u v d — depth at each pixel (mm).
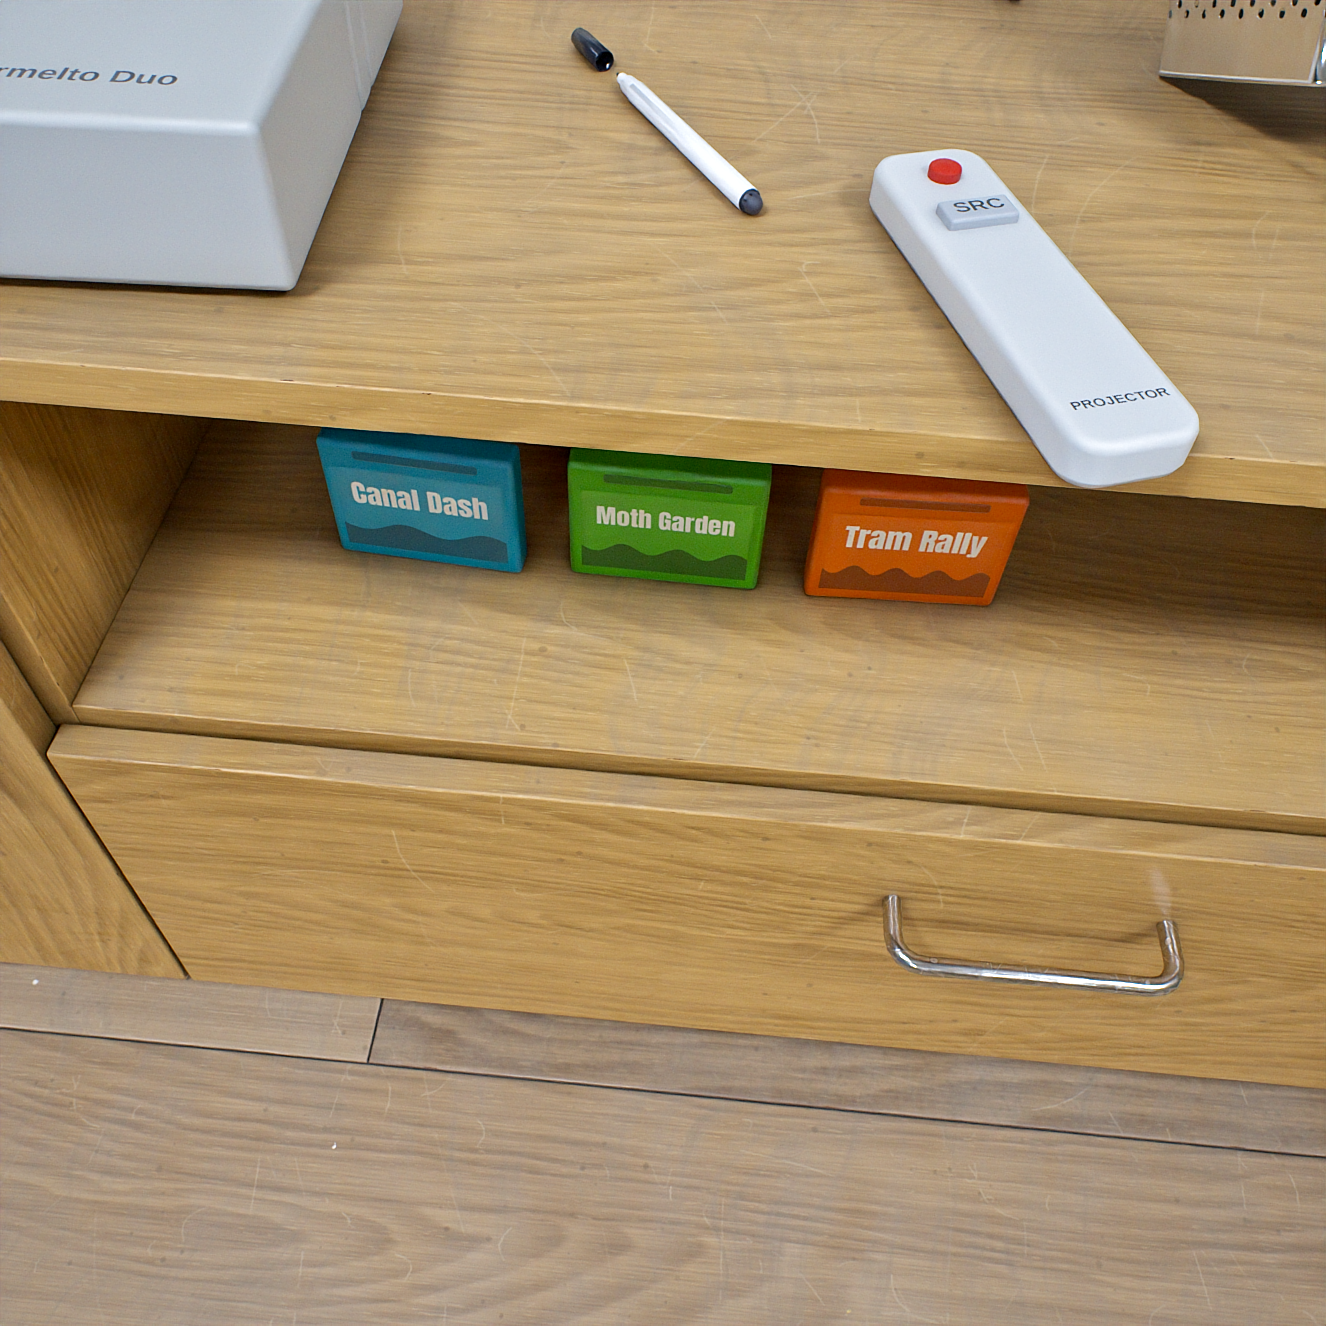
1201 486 375
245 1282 663
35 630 494
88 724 538
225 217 374
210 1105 723
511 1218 688
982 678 553
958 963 535
